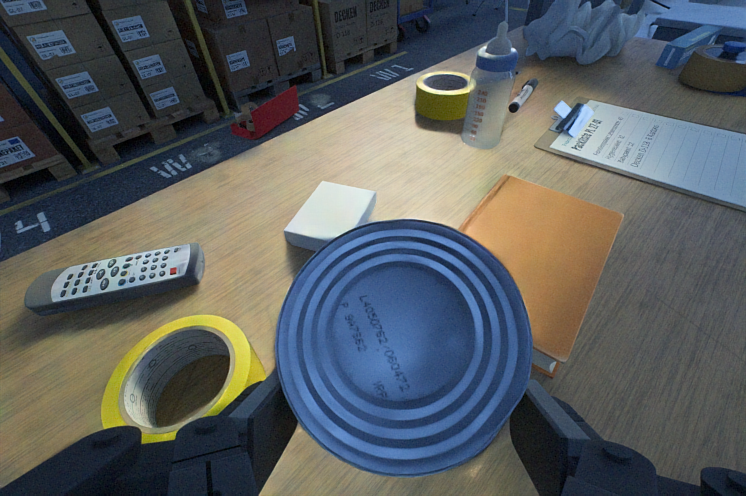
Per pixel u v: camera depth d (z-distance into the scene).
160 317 0.358
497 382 0.096
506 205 0.416
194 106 2.389
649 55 0.822
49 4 1.702
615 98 0.674
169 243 0.433
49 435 0.284
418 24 3.808
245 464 0.059
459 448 0.090
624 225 0.432
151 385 0.291
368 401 0.097
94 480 0.064
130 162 2.181
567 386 0.299
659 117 0.609
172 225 0.456
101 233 0.449
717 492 0.063
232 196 0.495
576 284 0.334
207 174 0.535
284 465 0.264
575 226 0.388
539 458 0.091
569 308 0.315
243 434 0.085
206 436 0.075
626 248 0.406
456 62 0.829
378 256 0.116
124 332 0.347
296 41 2.659
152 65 2.113
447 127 0.613
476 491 0.250
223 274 0.396
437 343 0.101
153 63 2.112
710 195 0.460
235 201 0.487
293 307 0.111
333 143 0.586
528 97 0.688
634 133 0.574
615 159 0.524
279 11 2.495
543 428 0.089
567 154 0.539
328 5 2.695
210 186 0.513
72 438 0.282
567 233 0.381
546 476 0.087
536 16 0.982
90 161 2.192
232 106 2.676
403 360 0.101
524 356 0.098
